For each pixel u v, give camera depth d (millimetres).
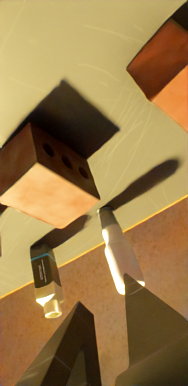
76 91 242
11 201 243
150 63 214
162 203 391
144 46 223
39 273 363
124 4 198
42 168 224
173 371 53
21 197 242
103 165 313
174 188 373
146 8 203
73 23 200
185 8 208
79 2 190
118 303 436
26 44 204
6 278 441
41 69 220
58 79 230
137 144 302
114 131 283
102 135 283
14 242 377
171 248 430
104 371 400
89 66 228
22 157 236
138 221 409
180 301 389
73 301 479
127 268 307
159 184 360
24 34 198
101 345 420
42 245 385
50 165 231
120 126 280
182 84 197
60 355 104
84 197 260
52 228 374
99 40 214
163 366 55
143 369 58
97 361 118
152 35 220
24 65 215
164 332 75
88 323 128
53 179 235
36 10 188
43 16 192
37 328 493
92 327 129
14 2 181
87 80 237
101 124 273
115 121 274
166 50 205
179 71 190
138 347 76
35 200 248
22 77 221
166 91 199
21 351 489
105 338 422
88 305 461
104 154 302
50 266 366
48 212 264
